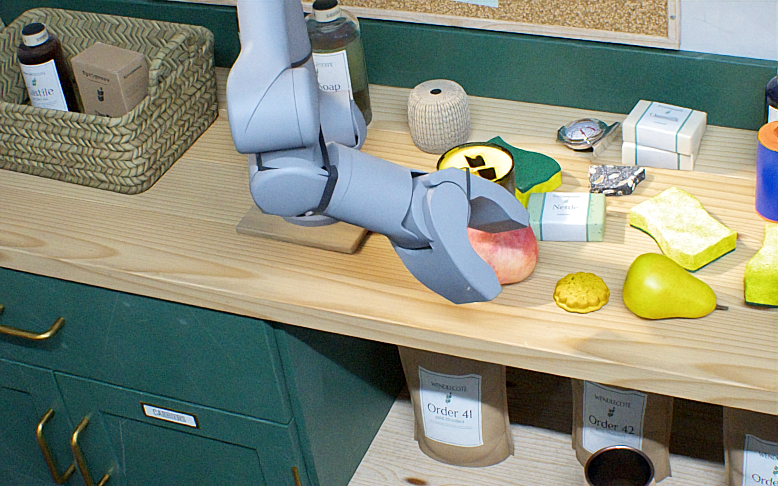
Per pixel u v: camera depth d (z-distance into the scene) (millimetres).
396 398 1917
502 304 1433
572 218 1491
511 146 1617
